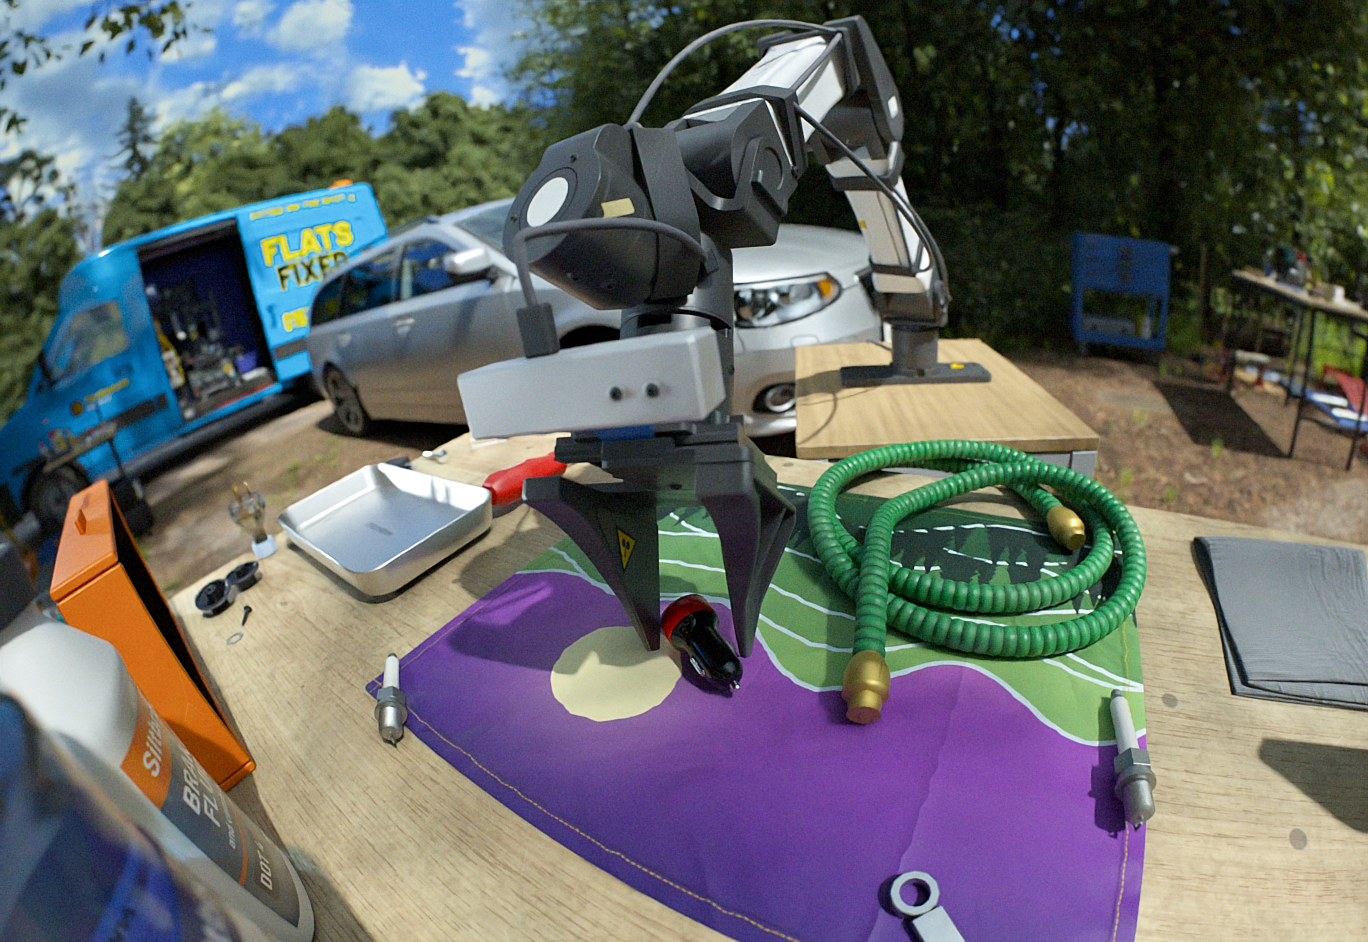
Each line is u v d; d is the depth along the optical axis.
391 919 0.162
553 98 8.293
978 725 0.215
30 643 0.081
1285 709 0.149
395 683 0.283
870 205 0.476
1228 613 0.214
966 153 4.850
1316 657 0.155
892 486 0.432
